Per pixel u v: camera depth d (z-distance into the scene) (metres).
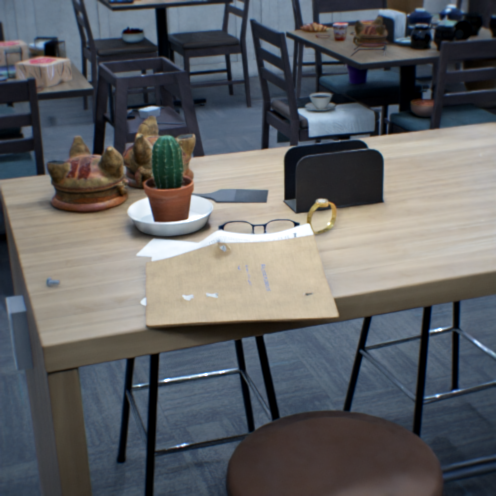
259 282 1.471
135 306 1.424
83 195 1.812
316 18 4.993
